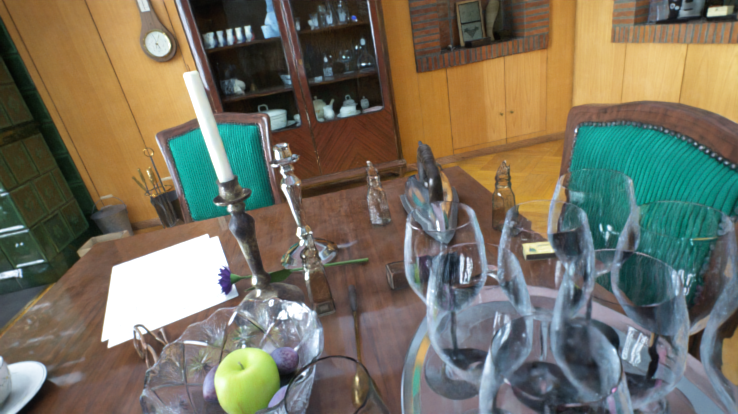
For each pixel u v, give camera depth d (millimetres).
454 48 3341
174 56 2825
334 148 2797
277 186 1545
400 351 529
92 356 628
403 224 858
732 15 2018
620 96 2870
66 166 3006
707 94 2230
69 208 2900
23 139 2597
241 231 586
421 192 835
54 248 2658
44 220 2624
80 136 2933
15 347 686
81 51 2726
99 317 727
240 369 465
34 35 2650
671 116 644
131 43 2754
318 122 2707
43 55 2701
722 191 544
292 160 709
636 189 683
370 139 2811
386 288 660
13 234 2482
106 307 754
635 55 2660
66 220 2833
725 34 2043
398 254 750
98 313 740
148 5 2655
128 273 862
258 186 1532
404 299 626
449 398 447
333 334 581
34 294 2525
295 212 745
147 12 2669
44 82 2764
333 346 558
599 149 766
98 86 2825
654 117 673
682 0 2323
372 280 688
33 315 773
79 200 3118
